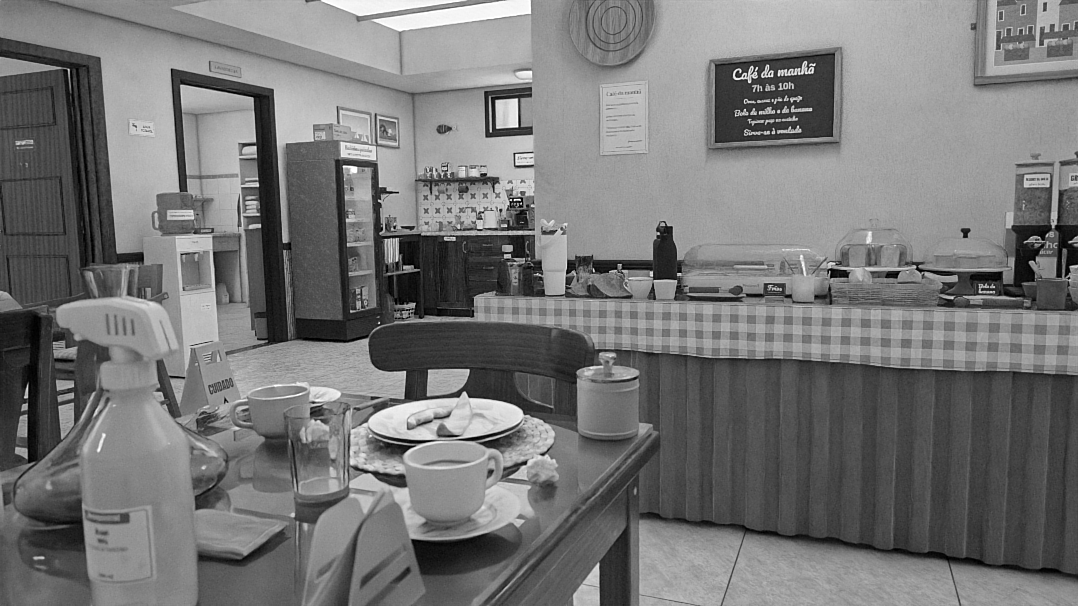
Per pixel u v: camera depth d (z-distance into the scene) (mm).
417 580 569
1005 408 2152
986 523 2204
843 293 2315
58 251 5025
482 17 6759
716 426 2485
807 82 2929
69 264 5002
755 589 2132
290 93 6542
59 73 4840
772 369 2409
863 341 2272
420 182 8438
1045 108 2653
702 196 3154
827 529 2397
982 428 2194
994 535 2196
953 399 2204
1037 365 2094
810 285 2363
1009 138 2705
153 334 522
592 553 867
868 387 2303
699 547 2404
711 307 2435
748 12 3002
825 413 2347
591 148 3320
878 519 2315
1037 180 2380
